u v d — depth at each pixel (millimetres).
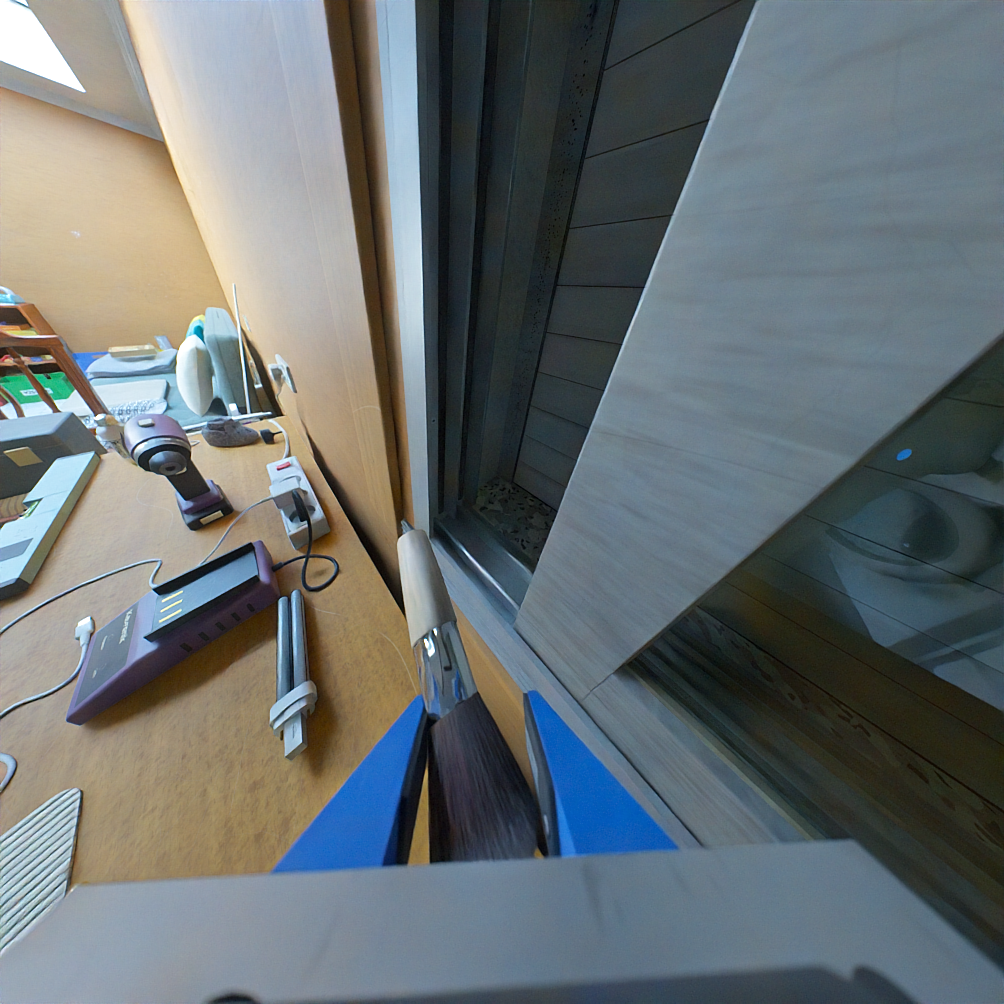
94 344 2432
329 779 212
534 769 69
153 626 257
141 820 189
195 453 584
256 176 305
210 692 250
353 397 246
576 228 200
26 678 248
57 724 225
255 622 305
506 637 177
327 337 292
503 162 139
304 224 233
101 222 2217
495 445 324
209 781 206
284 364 639
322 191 156
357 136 125
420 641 92
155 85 1017
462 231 137
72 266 2199
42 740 216
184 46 381
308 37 117
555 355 246
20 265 2038
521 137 166
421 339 140
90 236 2205
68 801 191
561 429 266
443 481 244
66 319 2275
